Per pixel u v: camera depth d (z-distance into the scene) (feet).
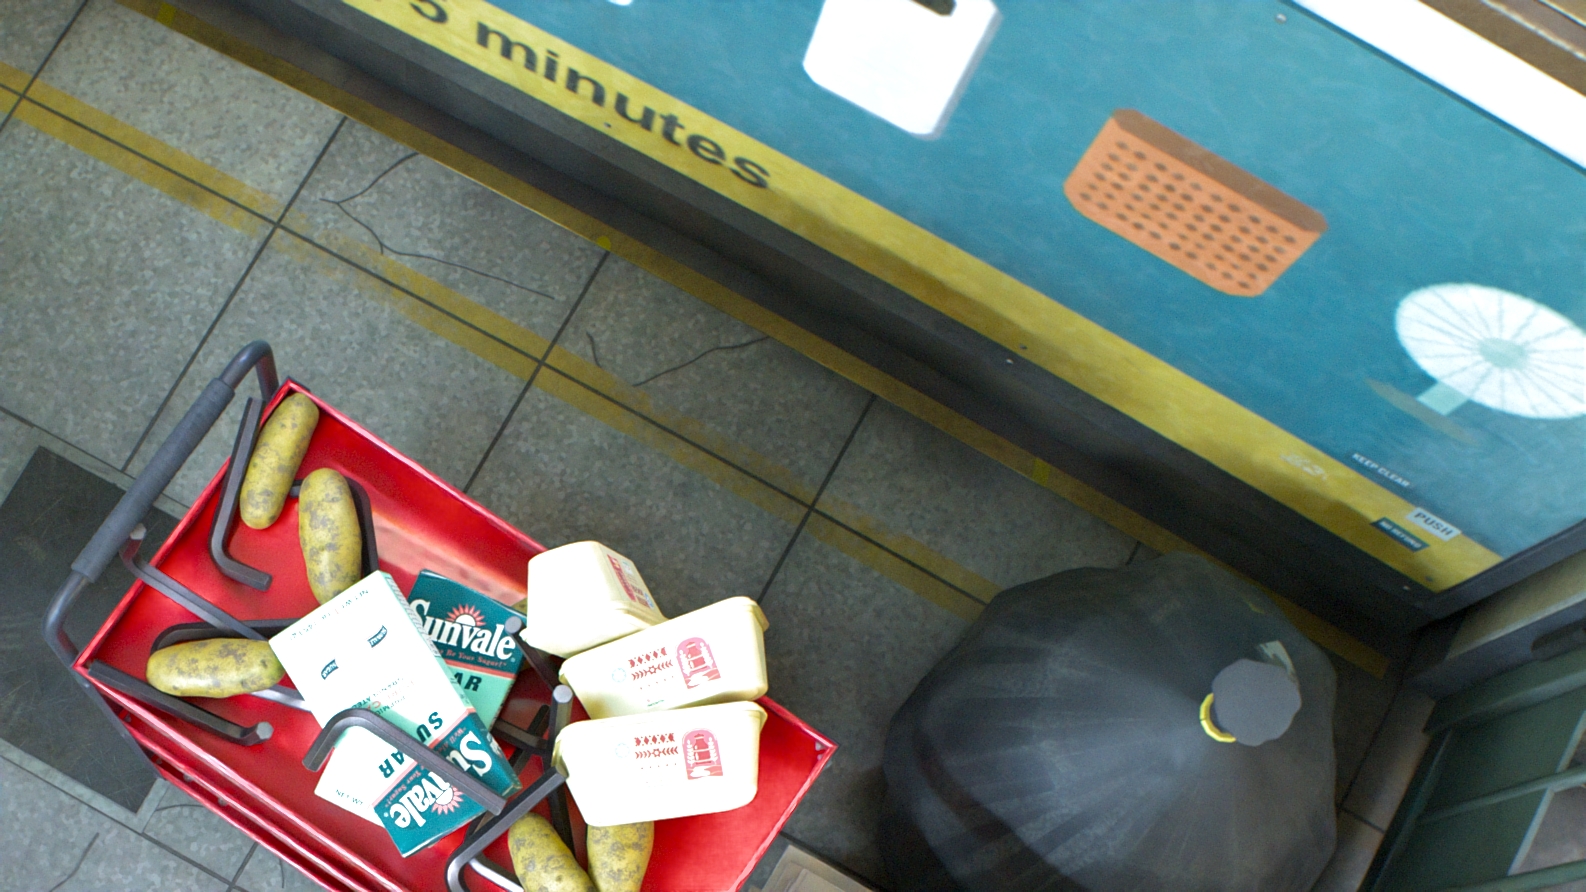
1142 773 5.463
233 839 6.710
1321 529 6.386
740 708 4.704
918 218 5.947
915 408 6.851
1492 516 5.714
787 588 6.793
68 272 6.902
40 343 6.877
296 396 4.982
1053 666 5.610
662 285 6.897
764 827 5.017
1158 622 5.590
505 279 6.899
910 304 6.496
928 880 6.145
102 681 4.936
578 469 6.833
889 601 6.789
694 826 5.017
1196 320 5.641
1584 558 5.757
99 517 6.812
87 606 6.782
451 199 6.928
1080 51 4.794
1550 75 3.928
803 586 6.794
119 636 5.063
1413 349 5.179
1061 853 5.679
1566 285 4.584
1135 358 6.024
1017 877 5.817
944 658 6.529
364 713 4.679
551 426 6.847
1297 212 4.916
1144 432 6.444
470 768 4.698
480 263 6.905
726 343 6.877
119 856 6.704
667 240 6.914
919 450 6.841
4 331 6.882
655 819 4.830
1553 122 4.141
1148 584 5.795
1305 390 5.662
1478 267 4.712
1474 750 6.263
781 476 6.831
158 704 4.963
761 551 6.805
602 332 6.880
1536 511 5.556
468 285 6.897
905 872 6.249
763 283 6.899
